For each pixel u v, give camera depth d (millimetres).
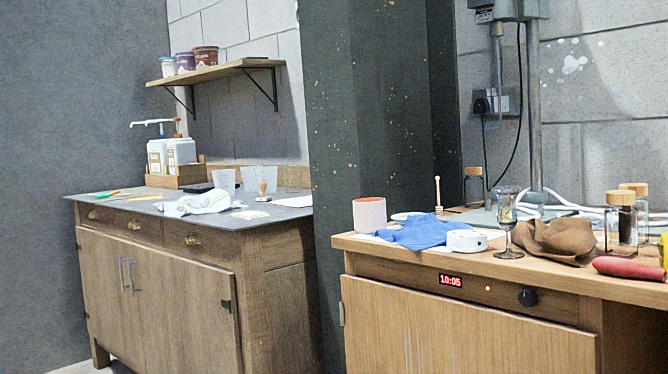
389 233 1319
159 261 2073
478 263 1064
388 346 1311
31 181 2867
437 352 1197
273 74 2549
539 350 1011
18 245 2840
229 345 1737
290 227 1774
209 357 1854
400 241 1247
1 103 2768
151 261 2132
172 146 2836
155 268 2110
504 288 1074
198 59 2726
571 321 979
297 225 1791
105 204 2403
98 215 2617
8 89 2785
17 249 2838
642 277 867
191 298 1903
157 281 2111
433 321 1195
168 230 2036
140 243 2260
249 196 2325
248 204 2080
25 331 2876
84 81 3010
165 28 3284
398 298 1266
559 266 983
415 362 1251
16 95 2808
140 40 3193
